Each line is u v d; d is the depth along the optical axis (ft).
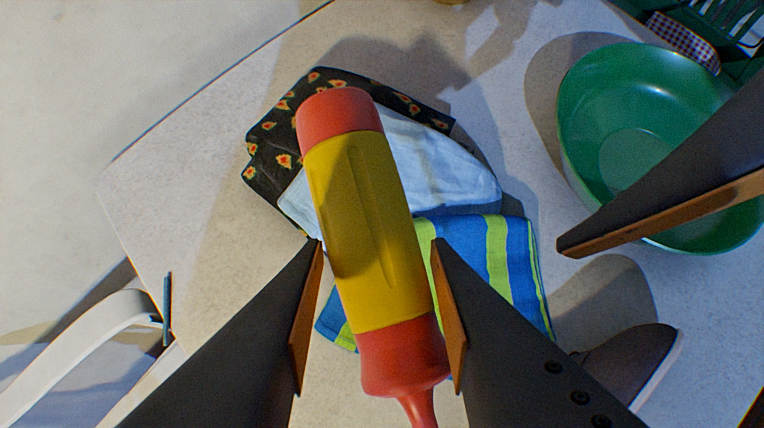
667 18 2.771
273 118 1.279
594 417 0.214
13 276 1.654
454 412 1.146
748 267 1.211
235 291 1.327
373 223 0.415
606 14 1.671
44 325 2.018
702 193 0.246
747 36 2.782
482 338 0.293
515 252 1.250
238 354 0.272
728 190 0.233
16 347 1.939
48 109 1.316
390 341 0.397
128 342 2.783
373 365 0.402
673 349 0.912
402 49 1.650
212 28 1.621
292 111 1.296
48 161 1.456
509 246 1.241
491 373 0.259
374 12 1.747
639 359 0.920
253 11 1.701
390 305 0.401
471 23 1.683
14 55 1.092
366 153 0.429
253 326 0.303
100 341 1.589
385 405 1.168
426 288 0.426
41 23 1.092
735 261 1.224
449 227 1.164
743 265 1.216
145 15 1.362
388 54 1.645
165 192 1.489
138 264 1.389
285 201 1.232
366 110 0.449
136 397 2.167
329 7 1.783
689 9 2.698
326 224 0.435
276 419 0.245
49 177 1.507
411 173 1.185
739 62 2.583
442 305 0.386
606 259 1.272
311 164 0.443
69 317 2.144
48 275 1.831
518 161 1.423
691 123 1.348
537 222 1.337
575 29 1.642
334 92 0.442
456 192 1.243
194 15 1.514
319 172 0.433
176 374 0.250
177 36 1.529
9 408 1.512
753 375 1.080
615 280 1.245
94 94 1.430
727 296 1.185
